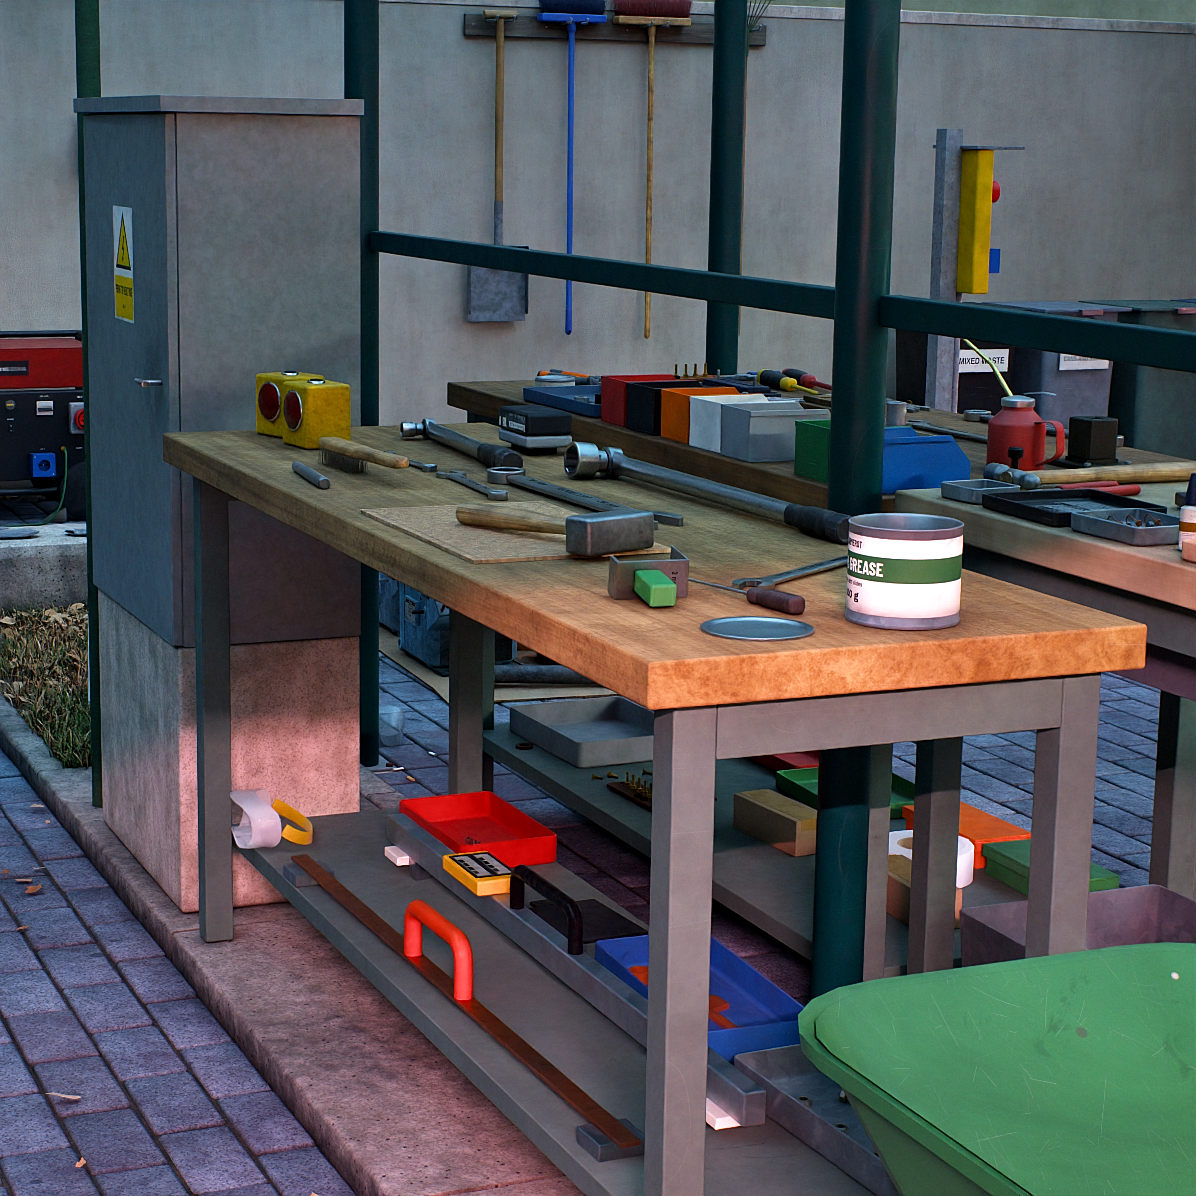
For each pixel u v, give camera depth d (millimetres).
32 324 8844
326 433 3637
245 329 3916
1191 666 2755
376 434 3832
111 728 4463
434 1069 3401
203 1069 3491
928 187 10223
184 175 3833
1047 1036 2137
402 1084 3344
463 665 4002
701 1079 2327
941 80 10158
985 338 2899
